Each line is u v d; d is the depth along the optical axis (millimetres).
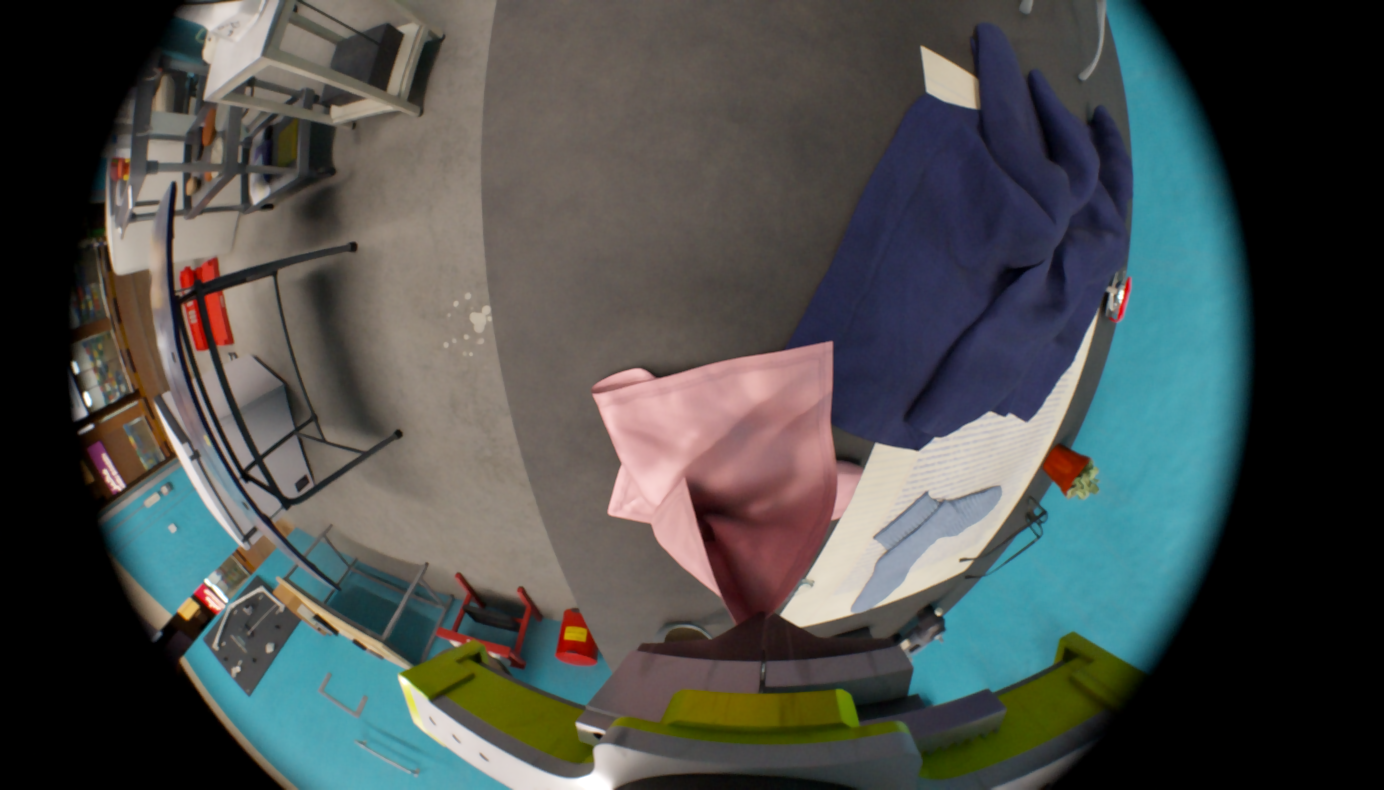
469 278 1018
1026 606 205
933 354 157
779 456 172
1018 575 253
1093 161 64
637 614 251
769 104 119
